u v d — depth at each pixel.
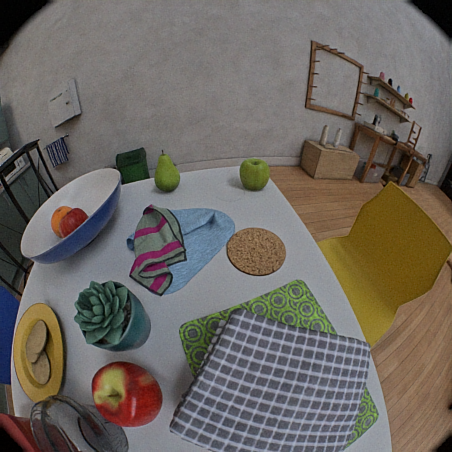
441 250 0.235
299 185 1.843
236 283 0.242
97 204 0.345
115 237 0.303
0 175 0.391
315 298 0.219
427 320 0.635
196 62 1.063
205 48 0.953
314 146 1.781
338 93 1.405
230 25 0.759
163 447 0.079
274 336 0.134
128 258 0.269
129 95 1.143
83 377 0.122
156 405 0.098
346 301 0.212
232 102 1.477
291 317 0.203
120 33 0.542
